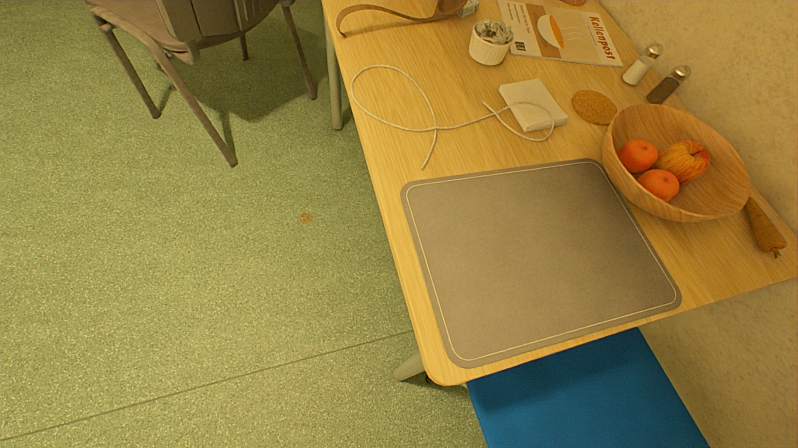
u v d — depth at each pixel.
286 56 1.704
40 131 1.317
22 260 1.100
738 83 0.685
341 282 1.218
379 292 1.222
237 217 1.273
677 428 0.716
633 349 0.781
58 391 0.960
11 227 1.141
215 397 1.004
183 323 1.082
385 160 0.570
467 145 0.612
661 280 0.538
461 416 1.077
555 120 0.657
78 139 1.324
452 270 0.493
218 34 0.968
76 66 1.483
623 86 0.764
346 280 1.224
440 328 0.452
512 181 0.586
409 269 0.487
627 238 0.566
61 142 1.308
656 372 0.766
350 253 1.274
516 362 0.449
